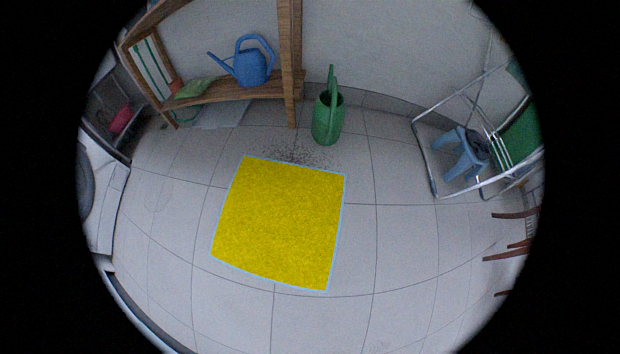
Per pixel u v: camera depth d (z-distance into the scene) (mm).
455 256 314
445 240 354
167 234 328
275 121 581
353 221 403
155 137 547
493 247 276
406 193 448
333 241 373
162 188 409
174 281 249
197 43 338
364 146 536
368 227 394
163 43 257
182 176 443
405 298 271
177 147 510
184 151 500
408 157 524
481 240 320
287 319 254
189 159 481
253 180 450
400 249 357
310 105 639
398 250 356
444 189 458
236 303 263
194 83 421
